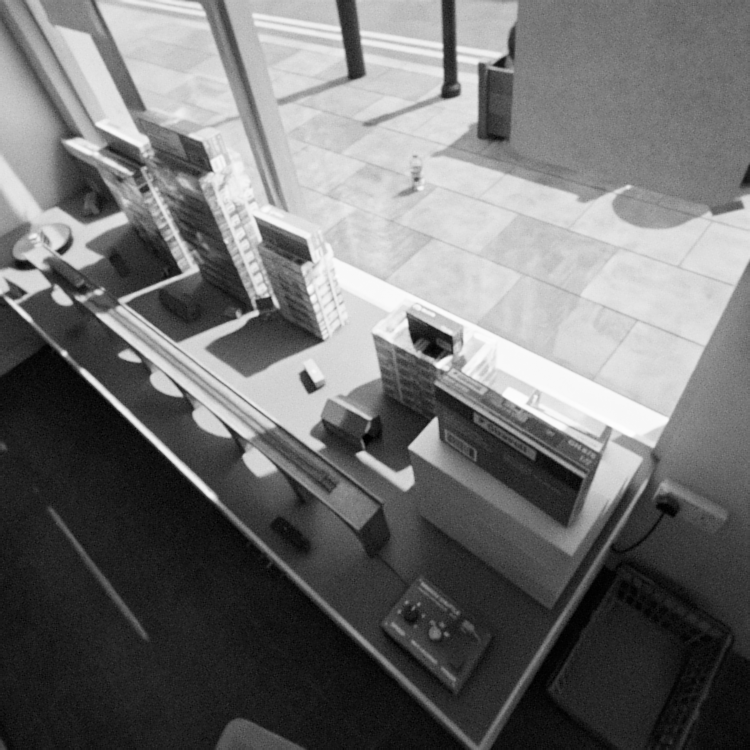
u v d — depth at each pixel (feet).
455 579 4.061
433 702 3.572
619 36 2.677
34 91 7.911
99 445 8.038
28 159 8.238
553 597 3.603
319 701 5.458
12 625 6.456
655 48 2.606
